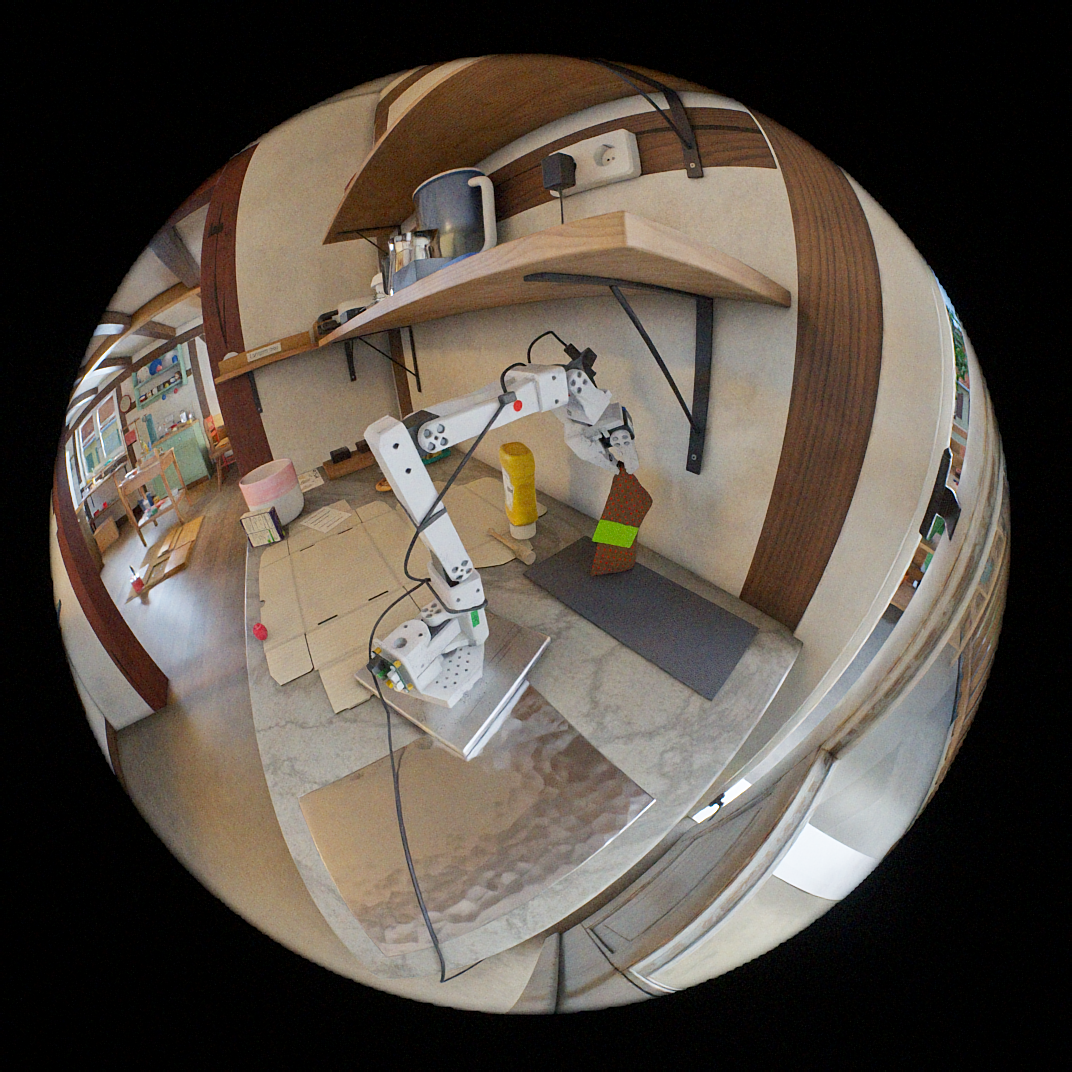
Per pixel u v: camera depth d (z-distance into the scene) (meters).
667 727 0.301
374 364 1.148
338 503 0.755
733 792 0.757
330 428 1.148
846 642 0.299
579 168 0.299
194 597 1.631
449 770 0.281
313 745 0.292
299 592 0.500
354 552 0.584
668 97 0.138
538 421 0.645
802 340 0.247
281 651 0.397
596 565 0.473
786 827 0.205
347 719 0.323
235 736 0.929
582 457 0.387
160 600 1.594
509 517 0.568
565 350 0.372
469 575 0.323
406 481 0.242
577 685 0.356
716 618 0.405
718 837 0.378
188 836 0.444
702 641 0.379
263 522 0.609
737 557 0.417
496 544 0.576
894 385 0.179
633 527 0.461
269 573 0.546
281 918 0.346
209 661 1.226
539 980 0.146
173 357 2.766
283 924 0.321
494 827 0.234
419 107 0.188
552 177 0.310
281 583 0.520
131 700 0.770
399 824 0.229
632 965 0.118
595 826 0.229
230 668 1.210
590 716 0.323
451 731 0.303
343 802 0.243
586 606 0.447
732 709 0.303
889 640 0.227
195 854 0.379
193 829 0.495
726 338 0.315
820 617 0.325
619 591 0.465
